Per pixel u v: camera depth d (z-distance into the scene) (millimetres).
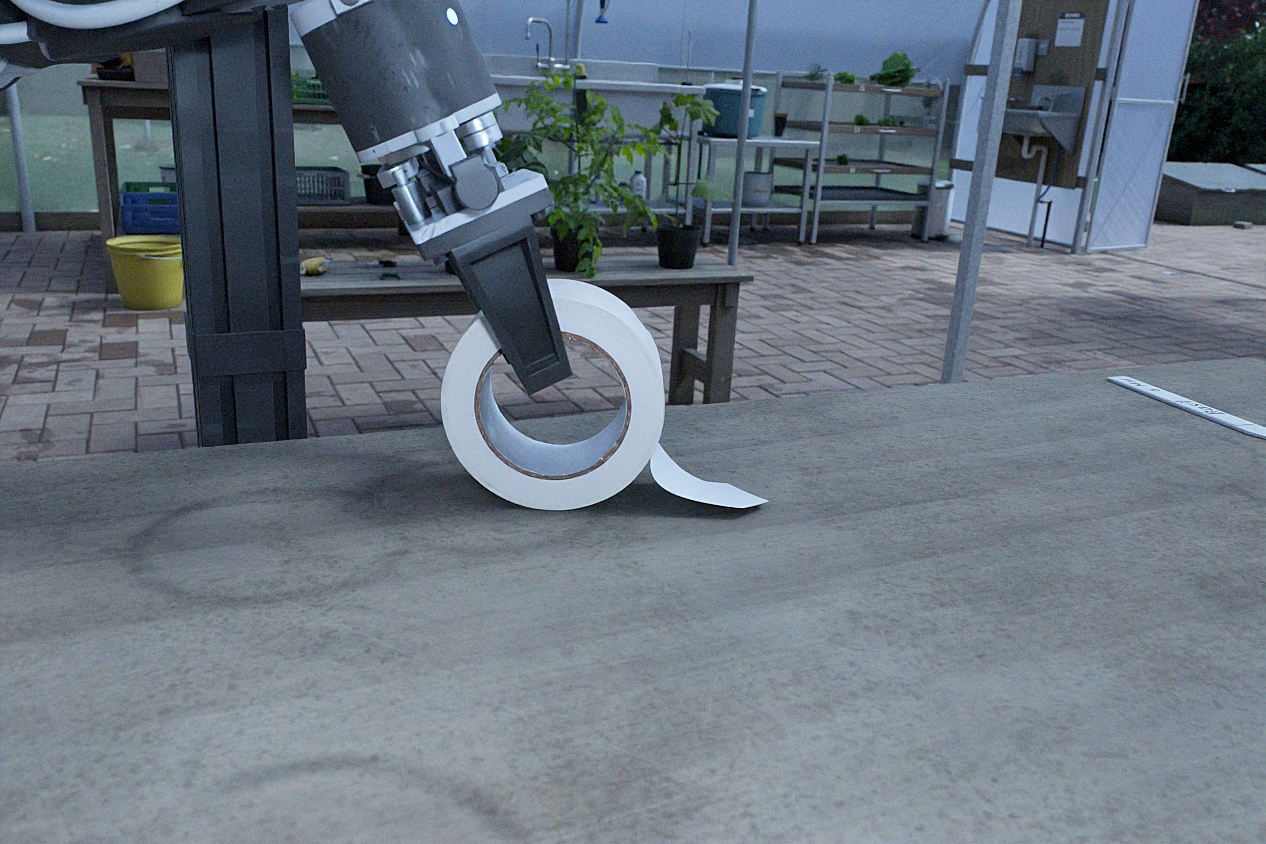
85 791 245
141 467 433
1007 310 4886
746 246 6285
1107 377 658
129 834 232
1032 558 396
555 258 2792
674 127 2820
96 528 377
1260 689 316
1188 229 8394
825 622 341
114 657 299
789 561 382
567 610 339
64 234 5424
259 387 630
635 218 2833
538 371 381
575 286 410
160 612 324
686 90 5780
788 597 356
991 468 488
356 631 319
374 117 355
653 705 291
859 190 7178
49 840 229
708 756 270
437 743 269
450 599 342
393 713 281
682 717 286
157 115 4478
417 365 3475
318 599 337
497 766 262
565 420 521
